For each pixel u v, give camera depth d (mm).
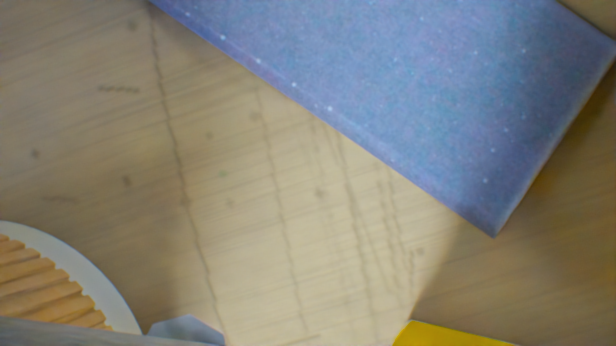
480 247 331
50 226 359
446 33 317
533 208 326
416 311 338
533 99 315
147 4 340
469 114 318
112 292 354
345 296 342
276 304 347
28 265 333
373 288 340
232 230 346
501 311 333
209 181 345
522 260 329
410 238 335
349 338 344
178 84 342
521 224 327
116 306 352
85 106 350
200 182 346
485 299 333
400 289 338
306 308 345
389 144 322
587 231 323
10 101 355
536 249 327
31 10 348
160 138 346
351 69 322
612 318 326
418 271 336
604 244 323
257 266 346
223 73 338
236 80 338
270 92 336
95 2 343
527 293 330
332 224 339
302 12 322
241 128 340
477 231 330
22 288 322
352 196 336
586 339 329
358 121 322
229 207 345
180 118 344
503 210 318
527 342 333
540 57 313
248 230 345
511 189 317
